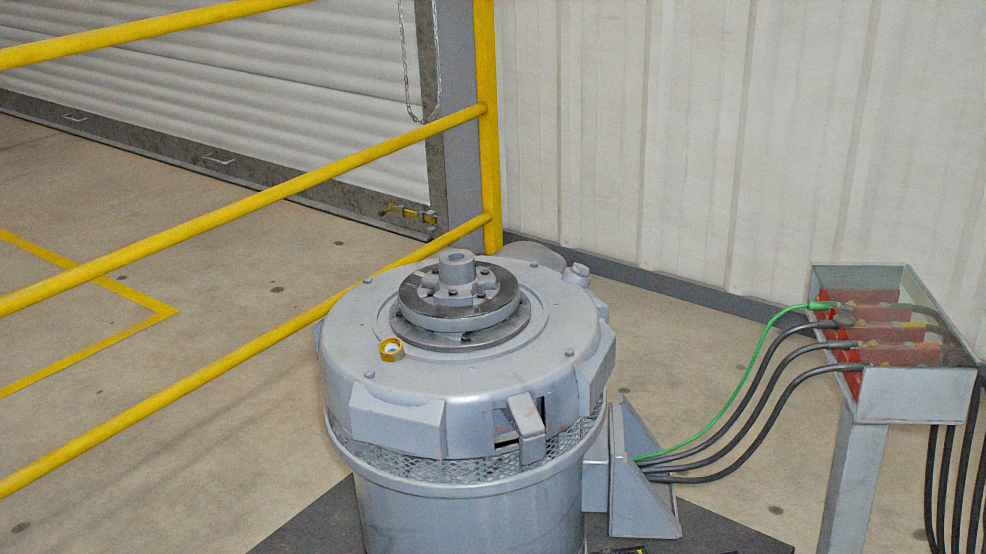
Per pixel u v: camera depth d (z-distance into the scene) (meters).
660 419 2.208
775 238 2.495
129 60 4.005
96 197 3.738
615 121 2.667
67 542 1.899
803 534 1.838
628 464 1.392
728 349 2.486
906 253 2.283
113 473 2.101
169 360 2.547
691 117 2.506
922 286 1.393
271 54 3.385
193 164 4.012
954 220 2.177
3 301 1.714
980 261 2.159
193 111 3.858
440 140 2.980
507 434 1.273
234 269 3.066
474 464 1.248
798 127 2.326
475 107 2.772
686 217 2.648
